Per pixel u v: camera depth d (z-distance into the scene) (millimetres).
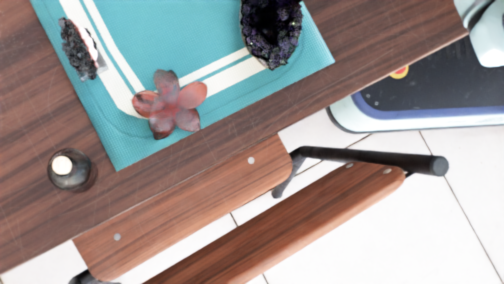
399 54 667
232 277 540
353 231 1401
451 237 1434
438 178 1449
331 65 653
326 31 658
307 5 658
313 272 1375
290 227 595
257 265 541
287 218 630
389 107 1177
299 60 646
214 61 633
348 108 1228
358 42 661
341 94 651
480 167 1469
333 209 580
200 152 620
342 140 1426
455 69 1208
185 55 629
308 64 647
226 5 643
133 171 608
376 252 1403
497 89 1216
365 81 657
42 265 1292
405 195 1431
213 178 915
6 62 604
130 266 881
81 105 609
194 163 618
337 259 1387
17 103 600
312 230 554
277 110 638
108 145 605
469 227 1444
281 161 934
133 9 627
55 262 1297
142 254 885
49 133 601
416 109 1185
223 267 581
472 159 1468
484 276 1434
